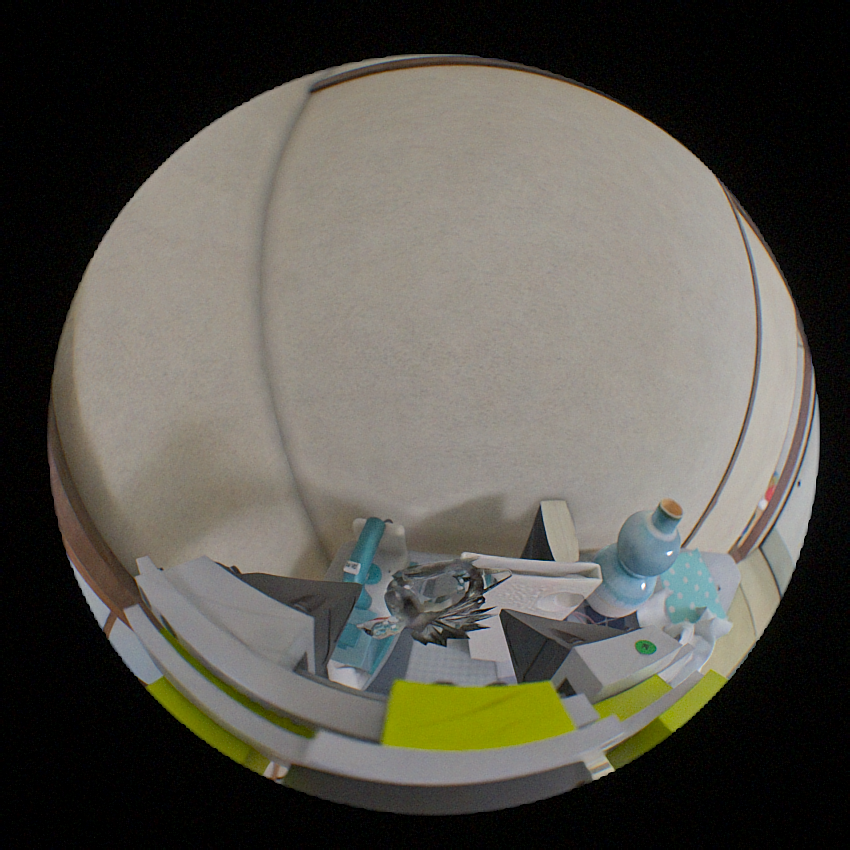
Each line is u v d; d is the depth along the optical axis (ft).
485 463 1.207
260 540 1.096
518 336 0.920
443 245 0.787
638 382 0.892
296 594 0.188
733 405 0.732
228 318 0.781
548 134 0.345
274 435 1.271
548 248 0.720
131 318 0.248
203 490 0.734
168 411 0.540
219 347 0.773
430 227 0.752
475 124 0.392
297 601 0.178
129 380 0.318
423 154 0.546
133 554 0.264
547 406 1.032
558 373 0.959
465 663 0.744
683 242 0.442
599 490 1.189
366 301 0.933
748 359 0.532
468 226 0.732
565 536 0.789
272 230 0.762
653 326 0.752
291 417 1.253
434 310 0.922
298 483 1.483
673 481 1.081
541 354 0.936
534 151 0.449
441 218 0.726
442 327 0.950
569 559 0.687
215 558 0.733
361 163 0.578
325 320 0.988
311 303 0.954
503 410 1.073
